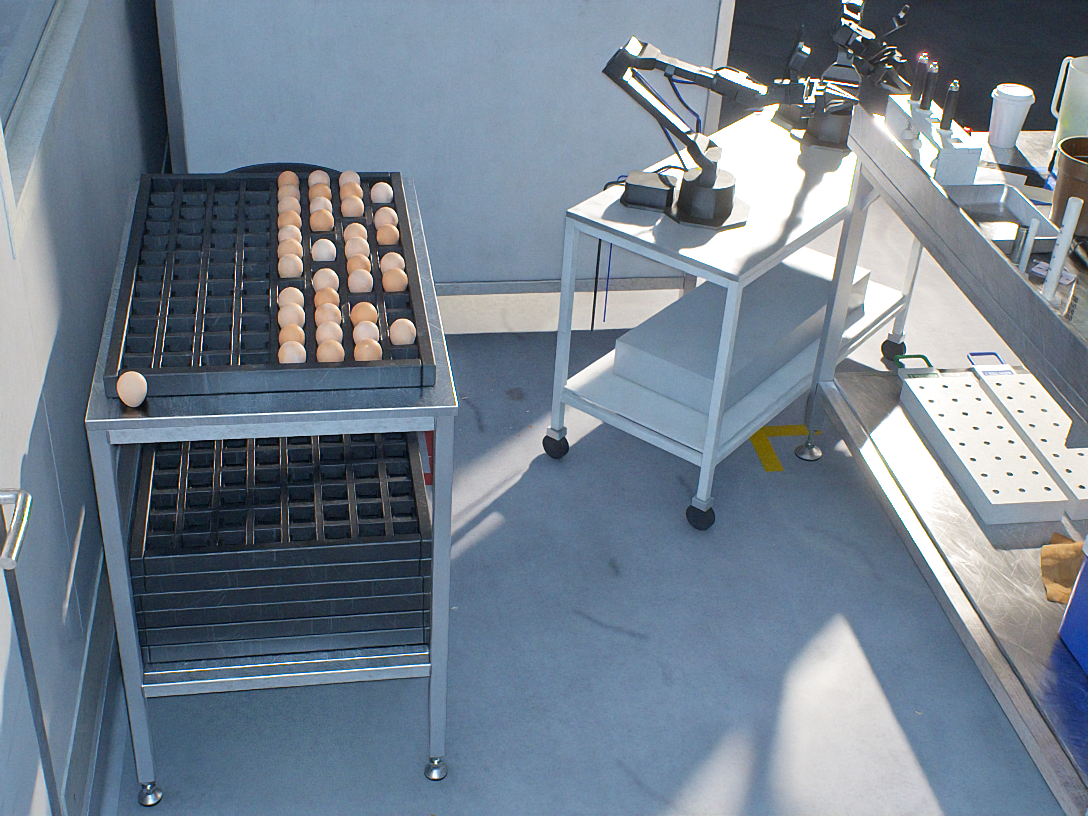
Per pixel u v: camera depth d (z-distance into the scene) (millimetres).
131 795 2582
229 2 3448
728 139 3595
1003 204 2894
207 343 2259
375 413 2165
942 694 2928
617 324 4158
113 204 3027
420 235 2670
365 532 2451
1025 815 2669
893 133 3138
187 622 2416
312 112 3637
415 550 2409
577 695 2860
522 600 3095
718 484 3506
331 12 3501
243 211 2640
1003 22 6885
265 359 2224
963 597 2824
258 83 3572
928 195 2793
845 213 3274
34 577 2028
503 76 3666
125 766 2638
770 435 3706
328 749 2700
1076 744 2487
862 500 3486
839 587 3198
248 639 2459
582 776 2681
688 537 3319
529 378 3874
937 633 3087
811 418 3555
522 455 3562
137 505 2436
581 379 3473
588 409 3406
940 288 4474
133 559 2318
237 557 2352
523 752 2723
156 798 2564
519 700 2839
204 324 2299
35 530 2048
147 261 2487
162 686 2413
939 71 6229
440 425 2203
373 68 3598
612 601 3110
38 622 2045
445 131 3725
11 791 1799
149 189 2677
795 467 3589
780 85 3016
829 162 3505
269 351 2223
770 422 3759
